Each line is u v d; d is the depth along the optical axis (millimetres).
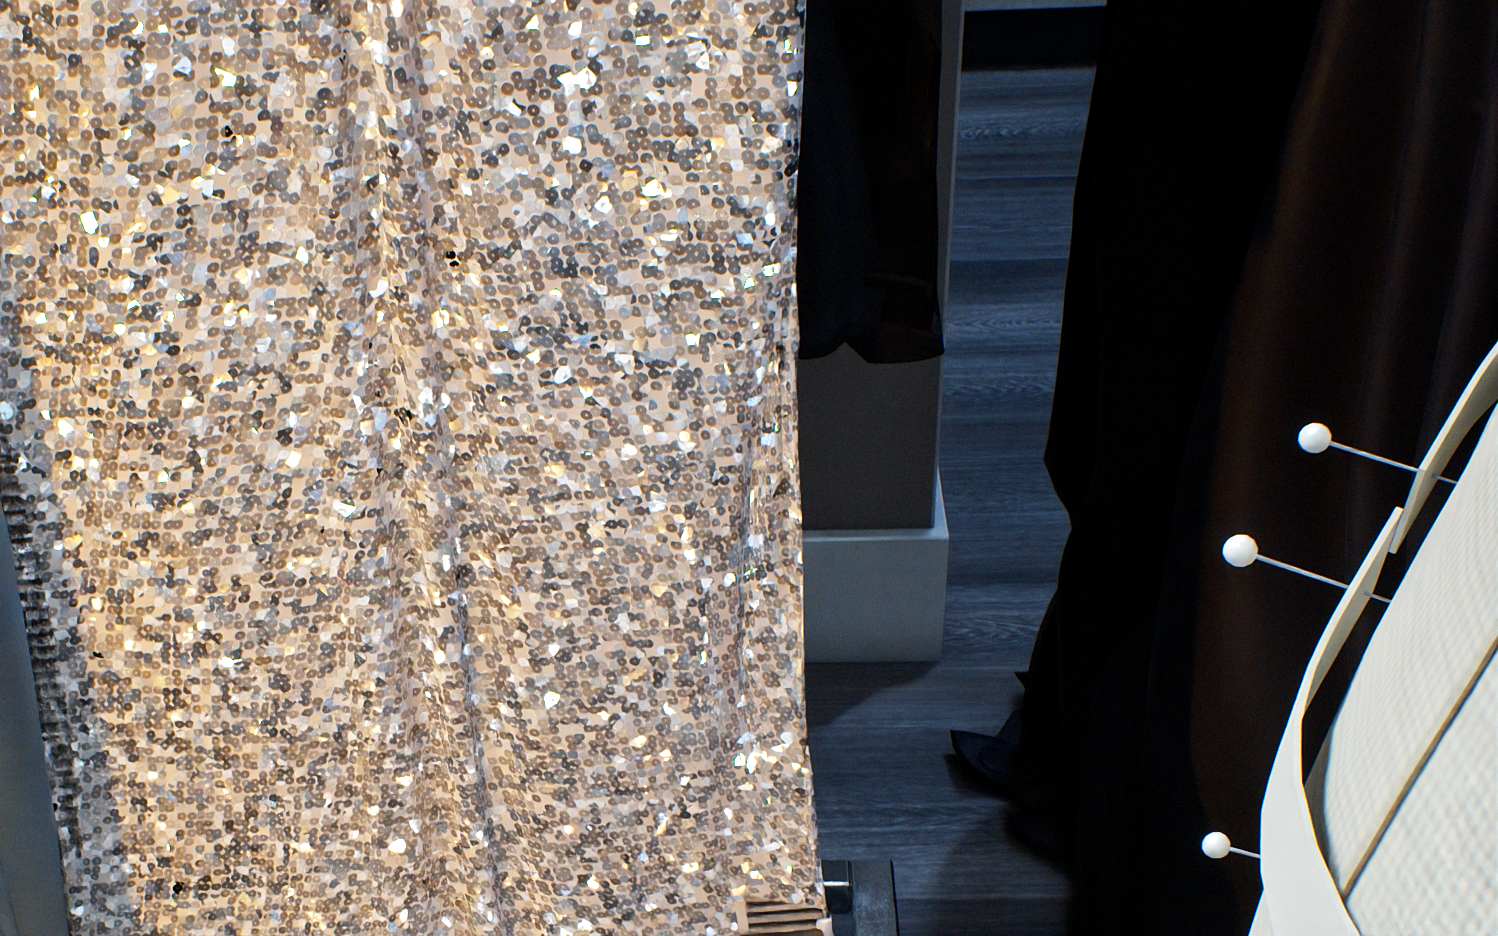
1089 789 1723
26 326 1074
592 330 1076
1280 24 1366
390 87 1003
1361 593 336
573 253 1054
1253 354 1357
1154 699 1571
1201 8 1379
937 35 1048
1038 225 2772
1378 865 278
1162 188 1499
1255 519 1417
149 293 1056
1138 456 1617
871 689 2069
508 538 1140
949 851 1889
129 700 1198
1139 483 1633
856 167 1086
